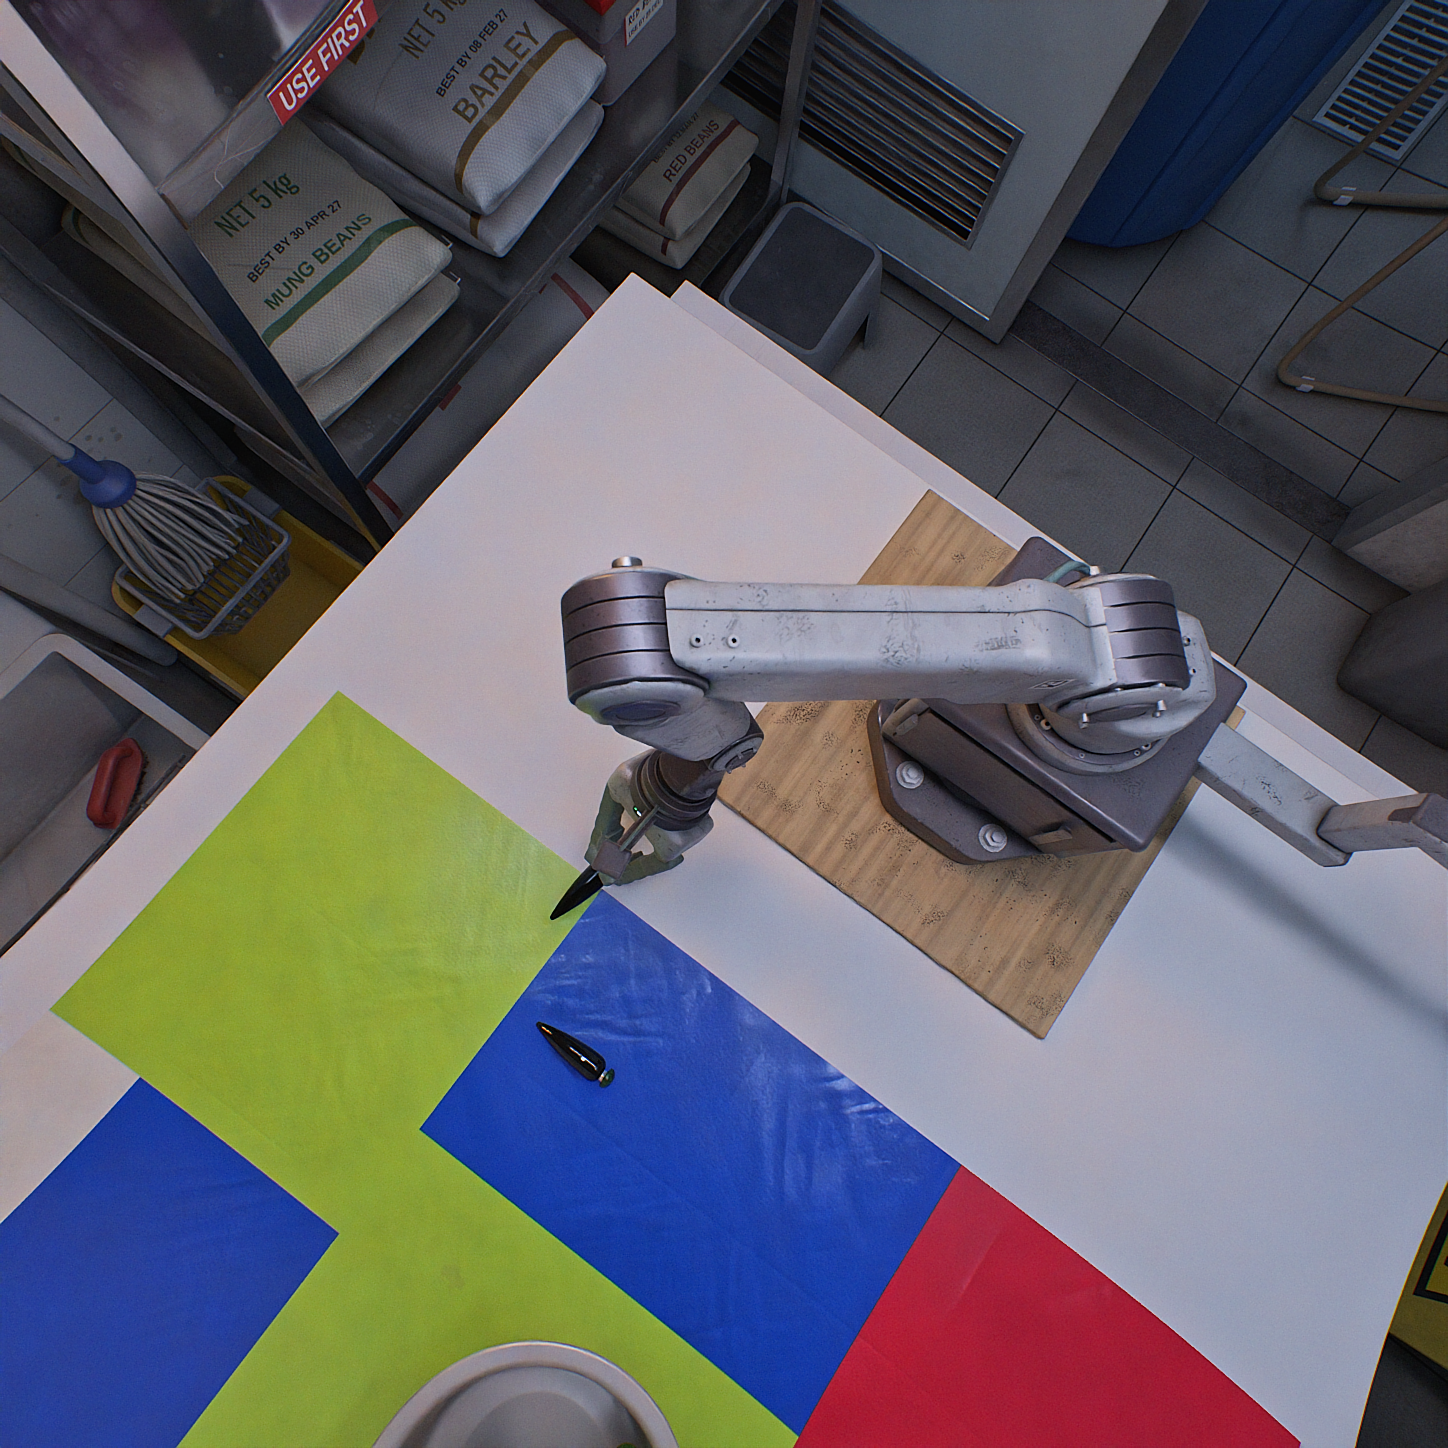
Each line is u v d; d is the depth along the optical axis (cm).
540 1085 82.5
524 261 126.4
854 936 87.2
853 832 87.8
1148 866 89.3
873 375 196.7
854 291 175.1
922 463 97.9
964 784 79.3
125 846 84.0
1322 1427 82.4
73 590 157.2
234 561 163.3
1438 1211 148.4
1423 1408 165.5
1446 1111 88.2
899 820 87.8
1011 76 150.9
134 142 74.0
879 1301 81.1
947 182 174.3
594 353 97.2
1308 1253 84.8
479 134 111.4
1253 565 194.5
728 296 172.9
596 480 94.4
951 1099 85.0
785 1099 83.8
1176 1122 86.1
